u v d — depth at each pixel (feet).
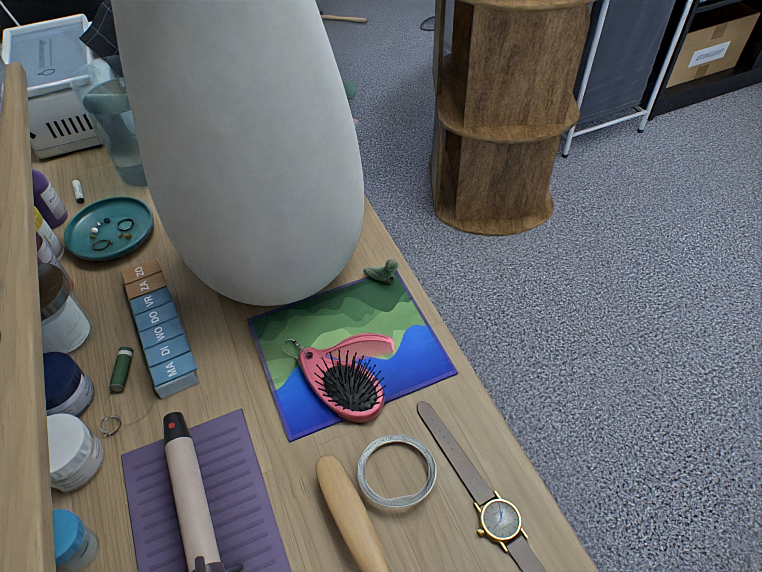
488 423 1.818
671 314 5.027
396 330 2.042
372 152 6.617
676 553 3.812
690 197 5.945
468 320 5.071
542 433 4.379
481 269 5.438
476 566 1.557
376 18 8.644
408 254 5.594
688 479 4.117
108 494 1.721
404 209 5.997
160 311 2.056
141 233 2.388
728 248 5.484
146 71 1.396
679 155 6.374
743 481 4.093
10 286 1.528
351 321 2.074
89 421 1.876
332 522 1.645
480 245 5.633
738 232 5.610
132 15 1.320
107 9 2.653
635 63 5.888
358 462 1.717
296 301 2.158
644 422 4.404
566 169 6.298
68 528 1.498
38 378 1.368
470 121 4.887
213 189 1.566
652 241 5.579
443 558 1.573
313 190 1.662
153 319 2.034
